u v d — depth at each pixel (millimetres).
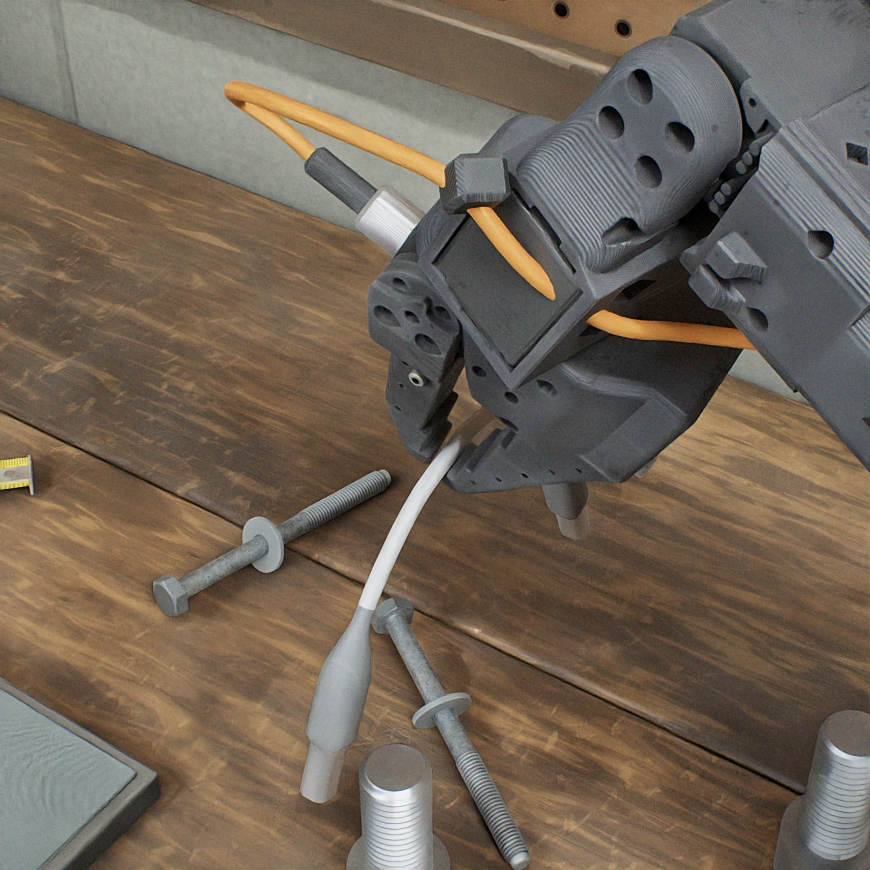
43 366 730
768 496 670
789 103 275
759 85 275
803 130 267
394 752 498
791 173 267
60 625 624
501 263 312
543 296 307
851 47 285
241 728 589
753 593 634
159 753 582
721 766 577
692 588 636
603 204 291
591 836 557
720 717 592
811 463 683
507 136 356
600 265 295
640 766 577
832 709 594
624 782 572
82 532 658
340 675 417
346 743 425
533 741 585
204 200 817
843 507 665
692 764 577
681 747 582
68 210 812
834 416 280
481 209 299
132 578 640
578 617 626
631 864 549
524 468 400
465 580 639
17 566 645
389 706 596
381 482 668
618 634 620
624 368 344
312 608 629
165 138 844
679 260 313
